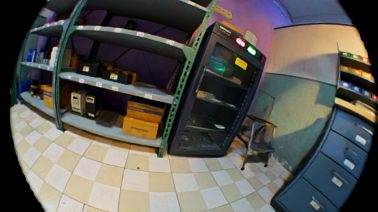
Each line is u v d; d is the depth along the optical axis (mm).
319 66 535
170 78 978
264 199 446
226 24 581
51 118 362
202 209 371
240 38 568
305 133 658
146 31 748
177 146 707
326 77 466
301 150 643
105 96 826
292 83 895
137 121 615
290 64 917
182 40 879
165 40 466
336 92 334
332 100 407
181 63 958
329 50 354
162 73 939
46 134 232
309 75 674
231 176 688
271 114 1127
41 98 278
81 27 252
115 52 726
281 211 277
